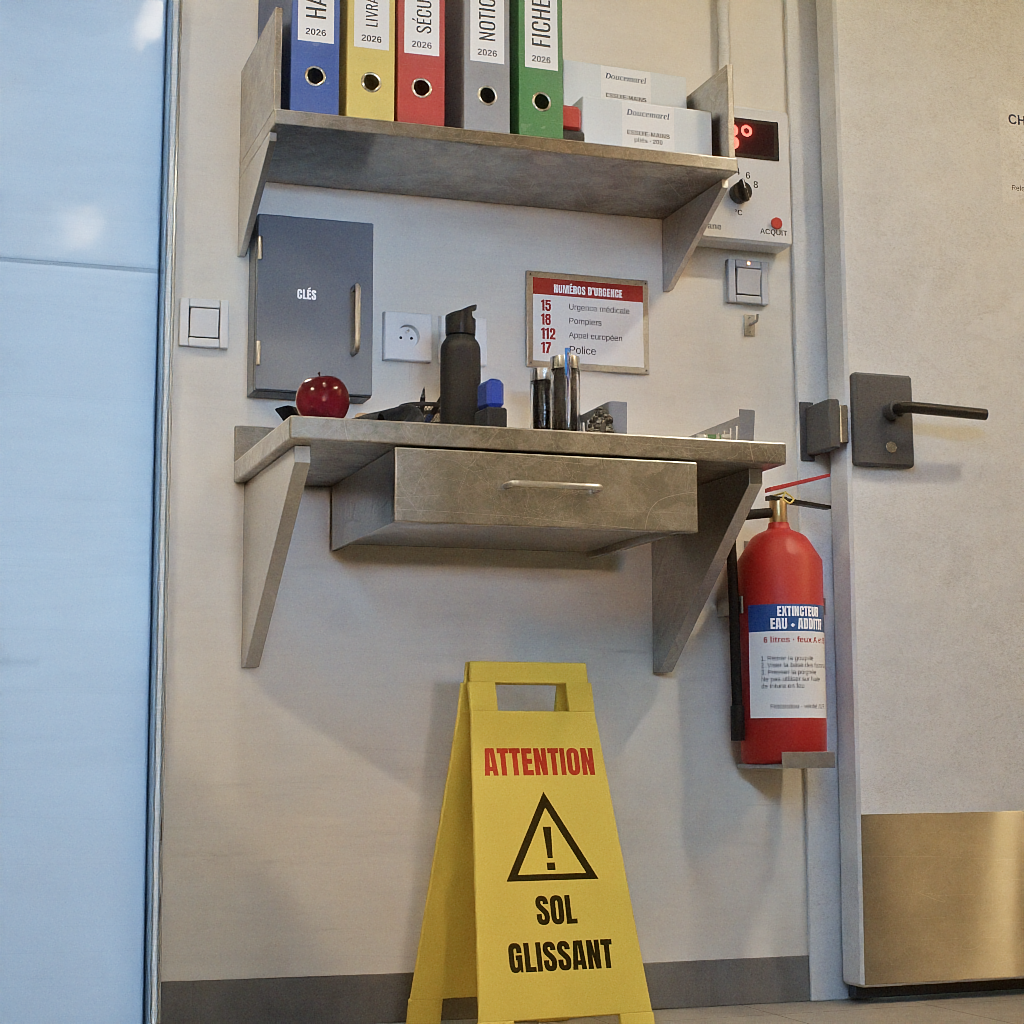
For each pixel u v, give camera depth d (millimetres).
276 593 2914
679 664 3306
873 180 3454
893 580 3356
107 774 627
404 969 3075
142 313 652
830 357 3439
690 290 3411
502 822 2817
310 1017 3007
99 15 661
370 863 3080
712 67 3488
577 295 3326
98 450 641
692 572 3143
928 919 3288
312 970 3026
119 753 629
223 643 3050
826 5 3506
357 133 2930
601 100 3128
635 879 3226
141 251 655
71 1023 613
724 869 3282
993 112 3563
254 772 3038
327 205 3207
